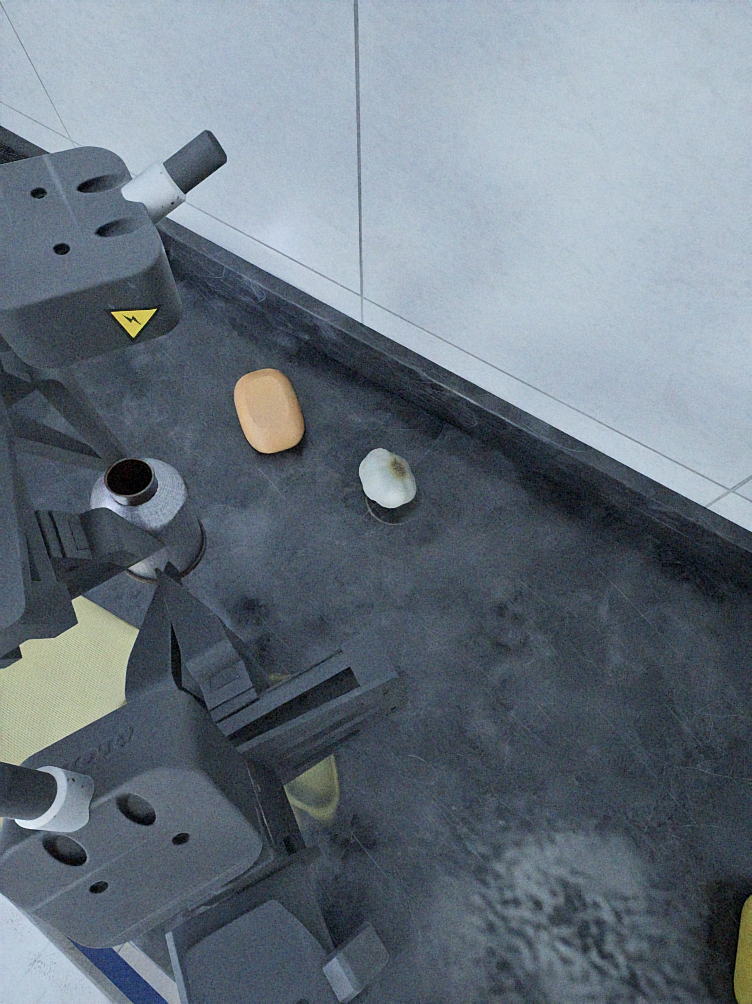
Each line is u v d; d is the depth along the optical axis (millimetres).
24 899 127
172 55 362
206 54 346
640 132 248
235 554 462
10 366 229
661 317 315
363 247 405
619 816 399
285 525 471
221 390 515
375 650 231
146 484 299
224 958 172
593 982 367
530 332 380
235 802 140
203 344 531
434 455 493
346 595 451
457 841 393
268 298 503
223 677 233
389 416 506
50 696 416
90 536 214
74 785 119
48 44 421
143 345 531
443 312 413
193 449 494
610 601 450
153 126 428
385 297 436
